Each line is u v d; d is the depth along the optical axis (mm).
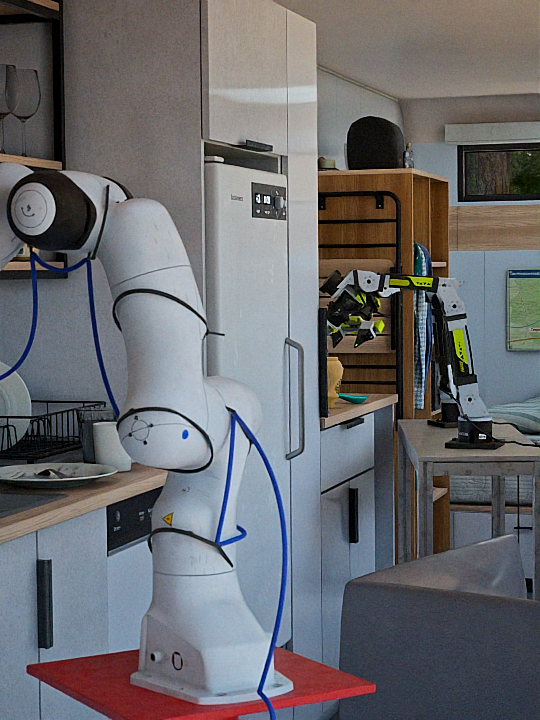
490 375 7992
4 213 2166
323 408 4436
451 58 6354
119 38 3618
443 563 3395
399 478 5336
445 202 6548
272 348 3994
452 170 7990
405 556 5357
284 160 4143
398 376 5880
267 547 3965
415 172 5956
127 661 2199
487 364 7993
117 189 2191
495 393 7989
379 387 5982
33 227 2073
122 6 3611
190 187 3587
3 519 2680
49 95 3676
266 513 3955
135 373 2057
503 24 5482
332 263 5955
